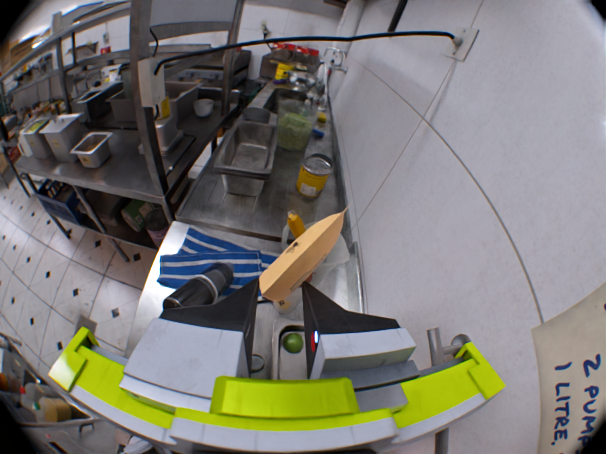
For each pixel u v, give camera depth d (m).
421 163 0.360
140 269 1.160
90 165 0.557
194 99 0.974
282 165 0.838
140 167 0.654
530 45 0.097
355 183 0.698
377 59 0.640
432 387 0.055
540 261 0.122
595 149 0.055
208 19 0.458
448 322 0.227
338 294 0.548
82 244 1.049
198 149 0.805
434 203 0.312
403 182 0.415
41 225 0.895
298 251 0.125
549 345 0.081
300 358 0.417
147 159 0.489
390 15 0.531
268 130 0.788
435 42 0.303
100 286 0.957
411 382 0.059
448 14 0.240
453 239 0.258
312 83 1.513
